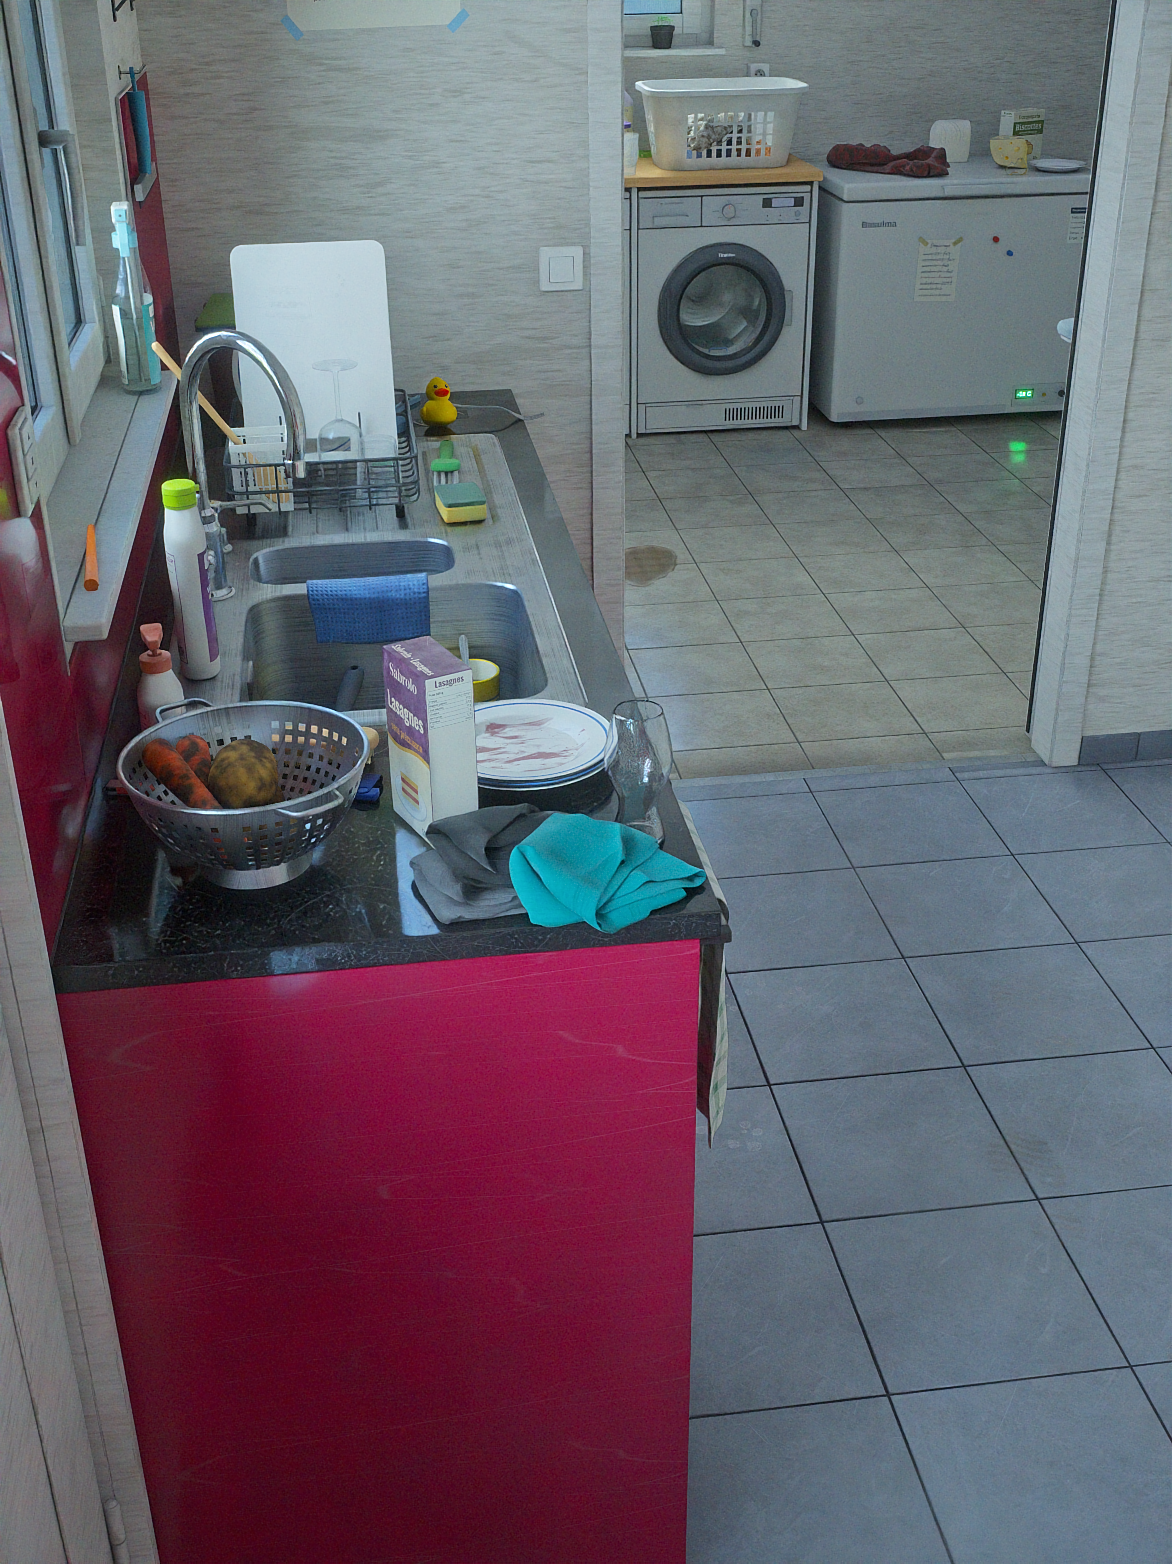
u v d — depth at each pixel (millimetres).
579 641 2191
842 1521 2088
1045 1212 2571
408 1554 1951
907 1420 2224
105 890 1658
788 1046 2944
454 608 2385
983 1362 2309
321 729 1743
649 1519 1979
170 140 3026
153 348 2476
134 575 2320
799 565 5025
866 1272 2462
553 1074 1671
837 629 4589
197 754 1685
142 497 2153
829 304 6119
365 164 3088
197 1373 1784
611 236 3197
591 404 3338
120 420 2438
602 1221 1765
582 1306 1815
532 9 3009
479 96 3062
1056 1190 2611
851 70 6280
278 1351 1786
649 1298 1823
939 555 5084
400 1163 1696
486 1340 1818
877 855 3519
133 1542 1826
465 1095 1669
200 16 2943
